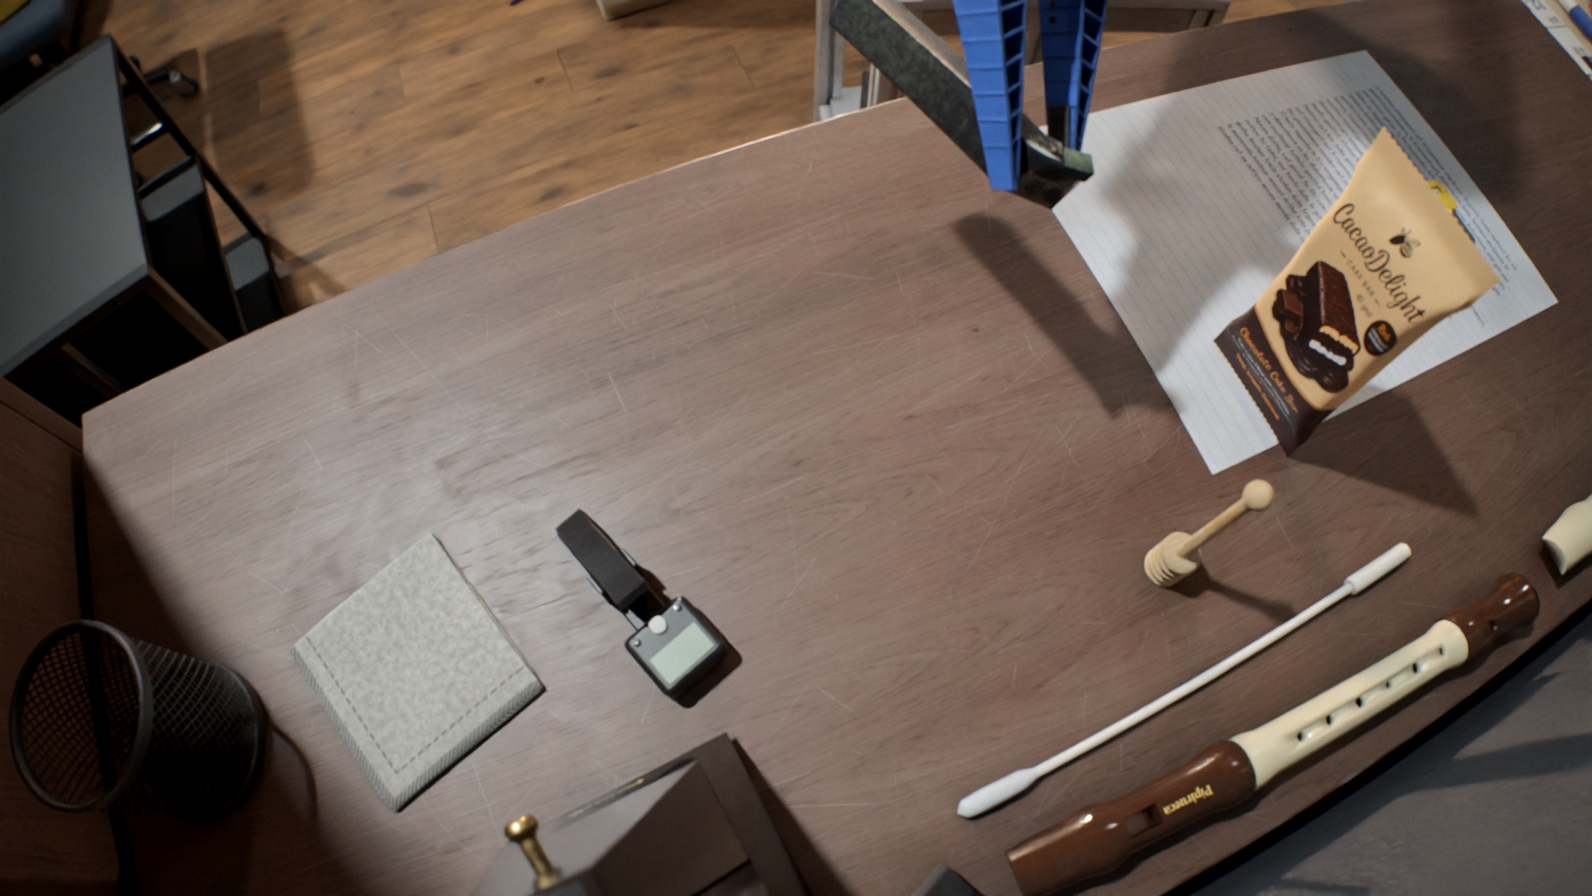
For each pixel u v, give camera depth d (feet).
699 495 1.423
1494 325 1.542
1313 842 1.197
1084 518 1.403
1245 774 1.160
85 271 2.867
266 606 1.358
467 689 1.300
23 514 1.276
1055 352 1.512
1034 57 4.574
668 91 5.408
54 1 3.986
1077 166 1.031
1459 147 1.723
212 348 3.350
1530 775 0.901
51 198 3.023
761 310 1.544
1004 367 1.502
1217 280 1.568
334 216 5.114
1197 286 1.562
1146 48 1.795
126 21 6.047
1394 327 1.059
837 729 1.291
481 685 1.303
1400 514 1.398
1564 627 1.462
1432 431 1.456
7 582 1.180
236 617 1.350
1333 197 1.649
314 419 1.481
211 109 5.542
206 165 4.355
